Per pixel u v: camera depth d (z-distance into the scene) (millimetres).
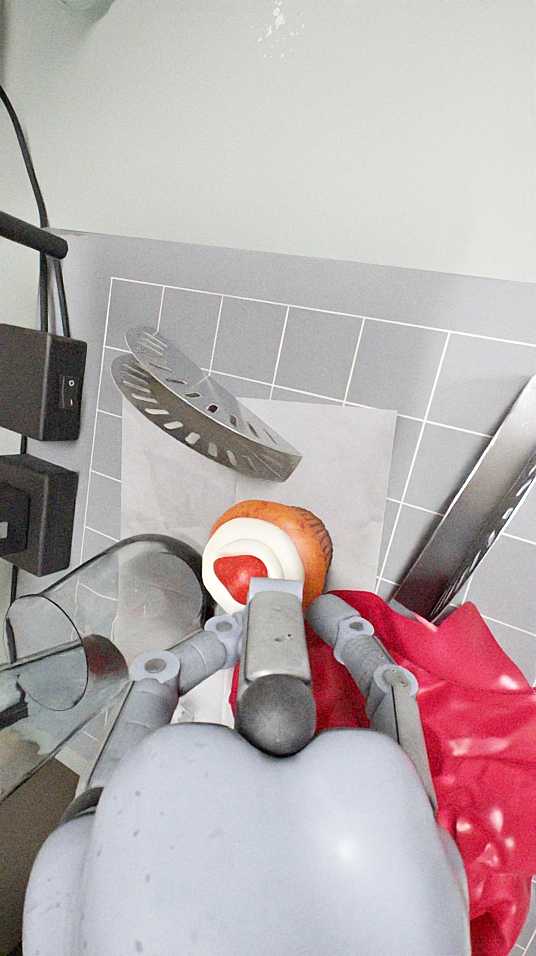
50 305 353
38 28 351
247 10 283
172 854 75
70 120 350
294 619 130
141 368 302
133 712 138
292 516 239
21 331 321
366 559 275
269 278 276
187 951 66
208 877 73
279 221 293
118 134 334
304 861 79
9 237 304
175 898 71
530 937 266
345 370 265
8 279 402
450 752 228
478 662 227
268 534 229
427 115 251
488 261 248
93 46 333
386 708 155
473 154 244
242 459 278
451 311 237
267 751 97
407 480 259
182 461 320
